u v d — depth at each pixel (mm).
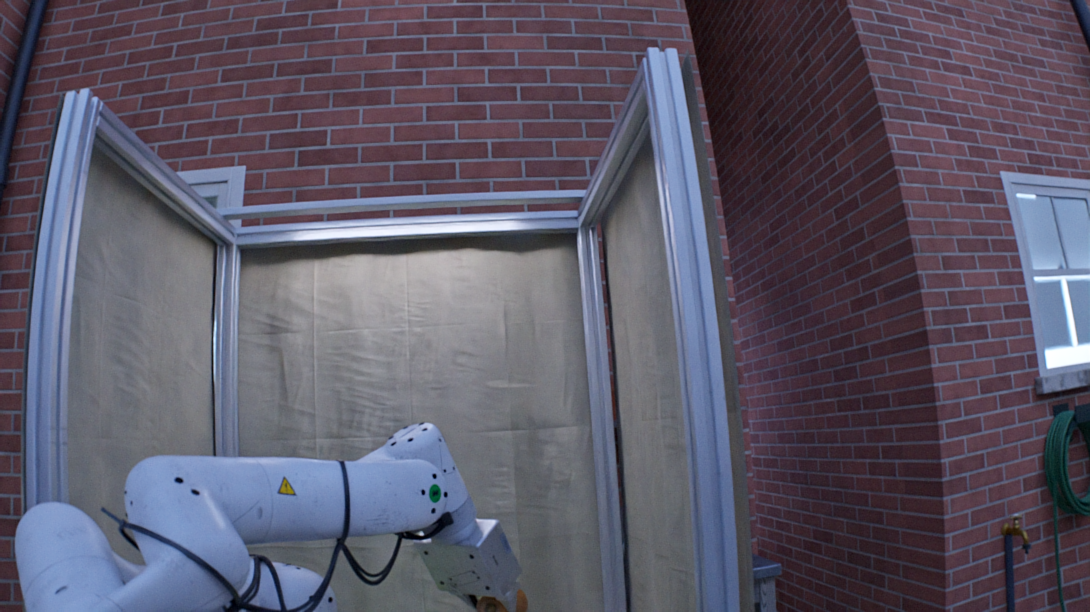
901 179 2314
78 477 725
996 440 2133
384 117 2112
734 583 647
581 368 1369
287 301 1342
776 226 3419
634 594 1206
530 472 1322
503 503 1289
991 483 2093
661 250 973
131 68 2048
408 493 612
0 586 1612
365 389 1311
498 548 755
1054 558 2060
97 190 816
